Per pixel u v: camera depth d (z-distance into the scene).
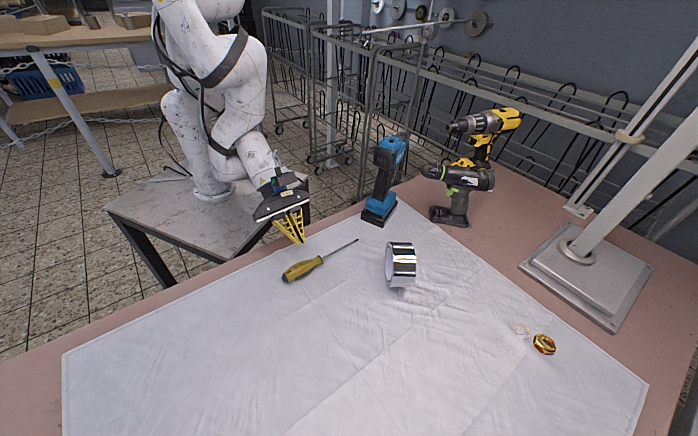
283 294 0.619
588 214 0.889
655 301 0.664
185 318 0.567
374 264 0.696
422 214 0.852
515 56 2.195
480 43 2.367
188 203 0.833
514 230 0.822
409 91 3.162
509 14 2.123
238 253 0.727
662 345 0.583
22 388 0.464
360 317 0.589
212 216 0.798
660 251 0.791
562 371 0.530
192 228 0.759
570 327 0.599
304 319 0.579
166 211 0.802
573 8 1.828
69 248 1.808
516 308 0.628
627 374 0.535
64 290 1.588
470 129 0.819
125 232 0.866
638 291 0.666
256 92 0.565
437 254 0.734
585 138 2.034
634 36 1.662
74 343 0.521
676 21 1.521
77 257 1.760
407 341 0.557
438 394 0.491
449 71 2.685
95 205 2.121
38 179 2.313
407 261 0.585
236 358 0.516
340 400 0.475
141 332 0.542
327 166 2.698
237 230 0.763
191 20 0.436
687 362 0.559
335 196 2.370
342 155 2.884
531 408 0.483
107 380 0.479
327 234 0.764
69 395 0.460
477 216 0.860
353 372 0.509
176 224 0.766
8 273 1.648
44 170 2.409
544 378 0.520
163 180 0.902
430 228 0.803
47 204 2.099
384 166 0.670
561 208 0.914
